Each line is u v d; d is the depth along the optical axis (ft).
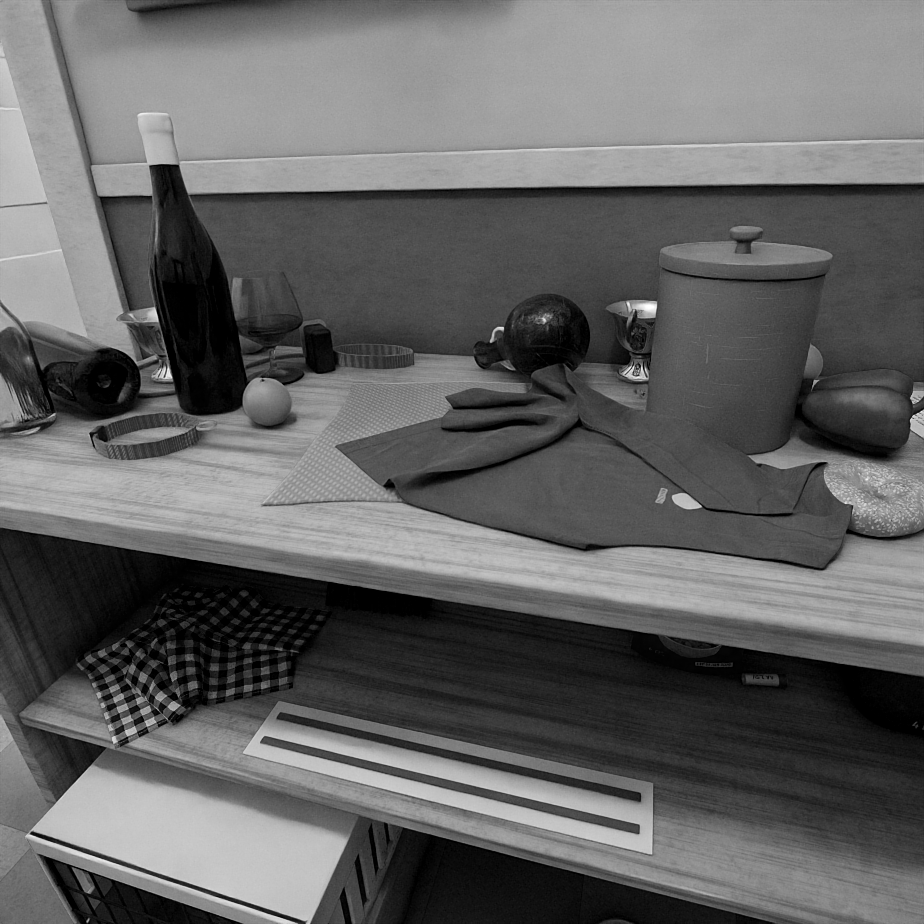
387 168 2.603
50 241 6.064
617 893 3.137
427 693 2.422
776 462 1.827
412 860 3.082
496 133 2.458
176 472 1.875
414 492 1.683
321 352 2.669
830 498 1.486
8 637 2.312
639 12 2.163
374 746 2.203
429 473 1.696
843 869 1.780
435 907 3.102
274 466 1.894
